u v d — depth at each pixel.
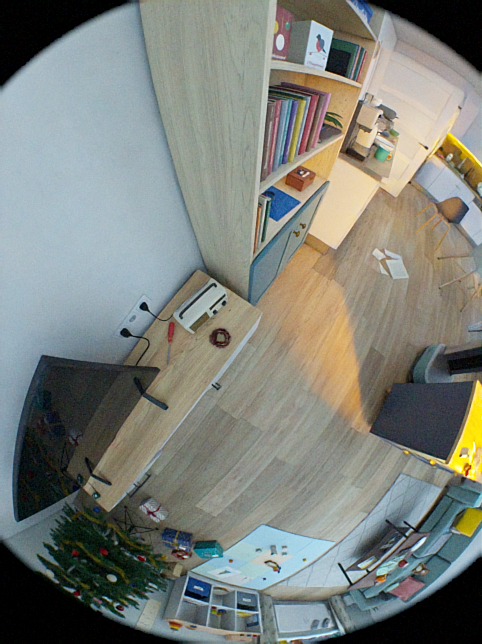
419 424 0.682
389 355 1.319
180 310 0.741
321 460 1.087
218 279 1.054
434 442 0.503
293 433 1.154
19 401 0.273
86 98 0.097
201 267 1.012
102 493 0.556
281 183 0.836
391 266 1.563
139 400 0.753
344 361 1.303
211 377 0.801
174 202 0.546
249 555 0.749
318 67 0.166
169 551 0.709
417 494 0.857
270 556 0.742
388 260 1.581
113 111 0.170
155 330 0.850
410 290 1.503
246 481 1.036
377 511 0.860
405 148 1.225
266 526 0.885
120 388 0.498
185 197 0.533
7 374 0.224
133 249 0.527
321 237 1.398
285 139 0.341
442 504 0.607
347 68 0.195
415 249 1.674
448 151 1.220
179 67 0.122
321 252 1.543
